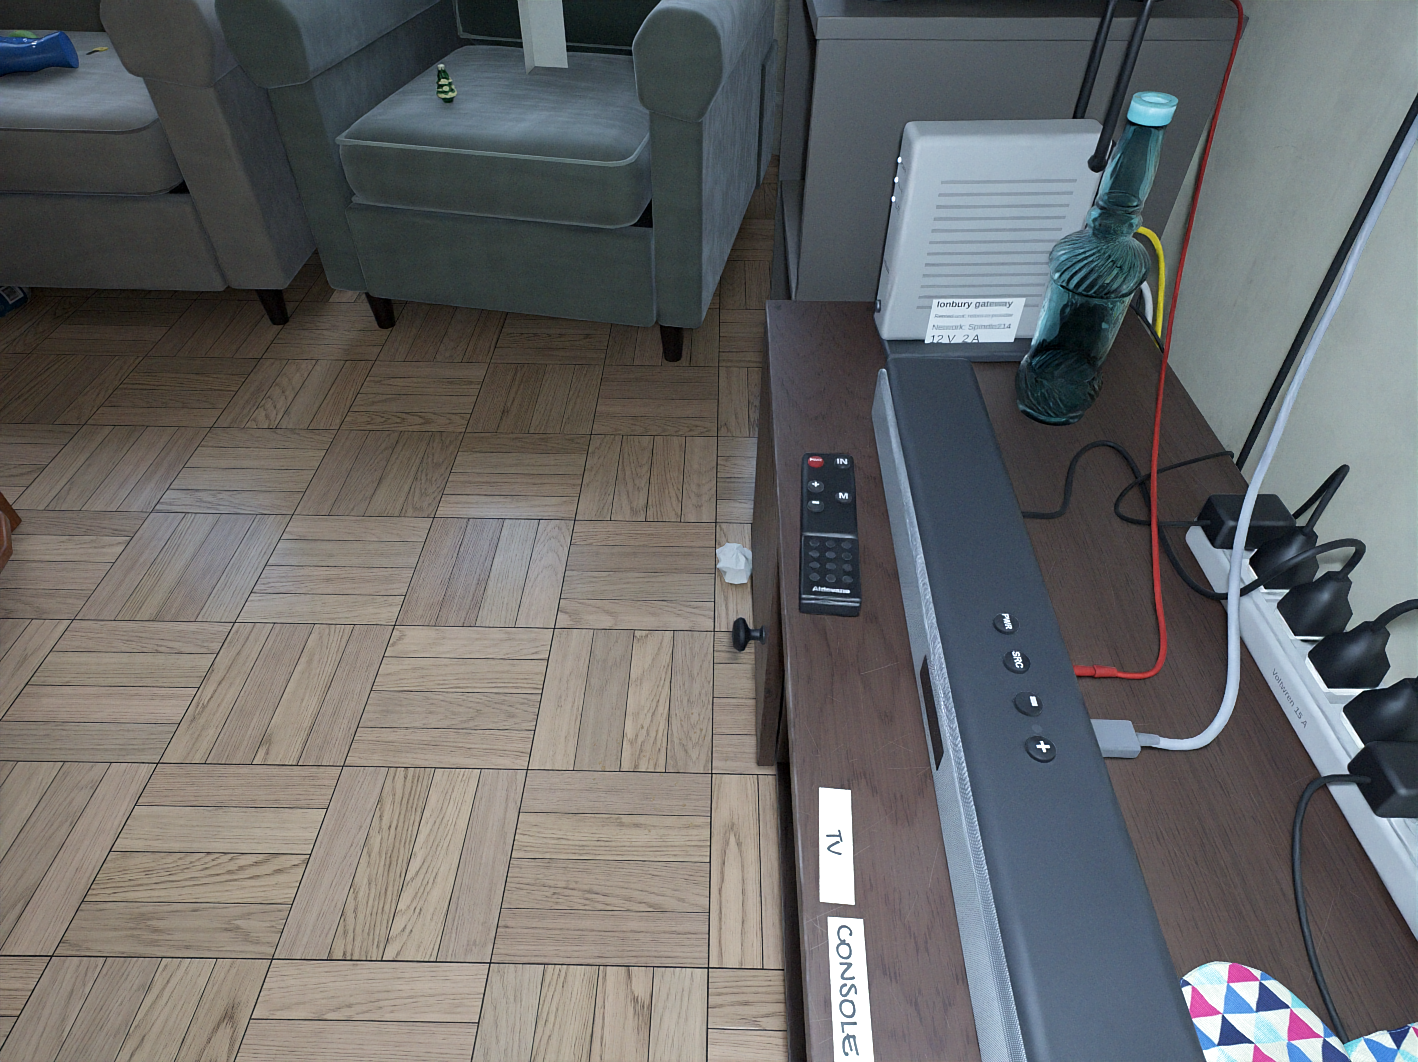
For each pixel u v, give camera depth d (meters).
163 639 1.234
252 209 1.632
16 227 1.658
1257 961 0.464
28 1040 0.871
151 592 1.299
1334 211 0.795
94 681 1.182
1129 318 0.942
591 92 1.633
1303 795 0.486
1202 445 0.782
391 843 1.017
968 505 0.627
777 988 0.905
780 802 0.915
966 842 0.453
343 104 1.572
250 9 1.388
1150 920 0.416
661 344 1.802
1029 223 0.800
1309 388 0.822
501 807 1.050
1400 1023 0.444
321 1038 0.871
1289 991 0.453
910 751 0.554
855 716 0.573
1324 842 0.512
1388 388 0.727
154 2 1.385
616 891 0.977
